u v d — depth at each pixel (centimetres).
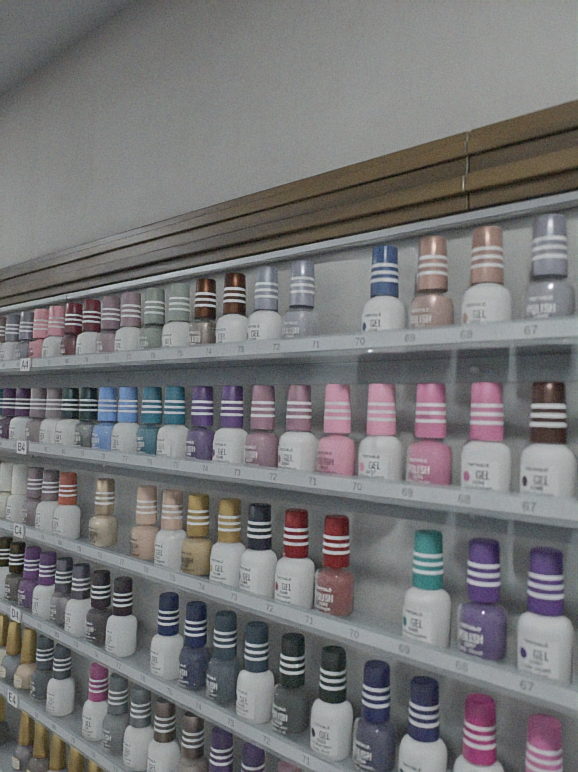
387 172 44.1
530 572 35.0
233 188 58.4
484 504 34.9
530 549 38.0
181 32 64.9
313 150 52.1
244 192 57.4
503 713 38.5
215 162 60.3
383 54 47.9
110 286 67.8
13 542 76.2
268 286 49.6
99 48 75.6
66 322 69.4
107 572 63.6
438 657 36.2
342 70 50.5
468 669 35.0
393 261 42.5
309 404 47.3
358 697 45.6
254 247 53.0
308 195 48.9
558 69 39.0
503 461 36.3
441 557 39.3
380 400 42.0
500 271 37.5
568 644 33.7
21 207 87.1
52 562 70.8
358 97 49.3
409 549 43.4
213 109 60.9
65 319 69.6
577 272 36.9
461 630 36.7
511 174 37.9
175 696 51.5
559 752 33.8
